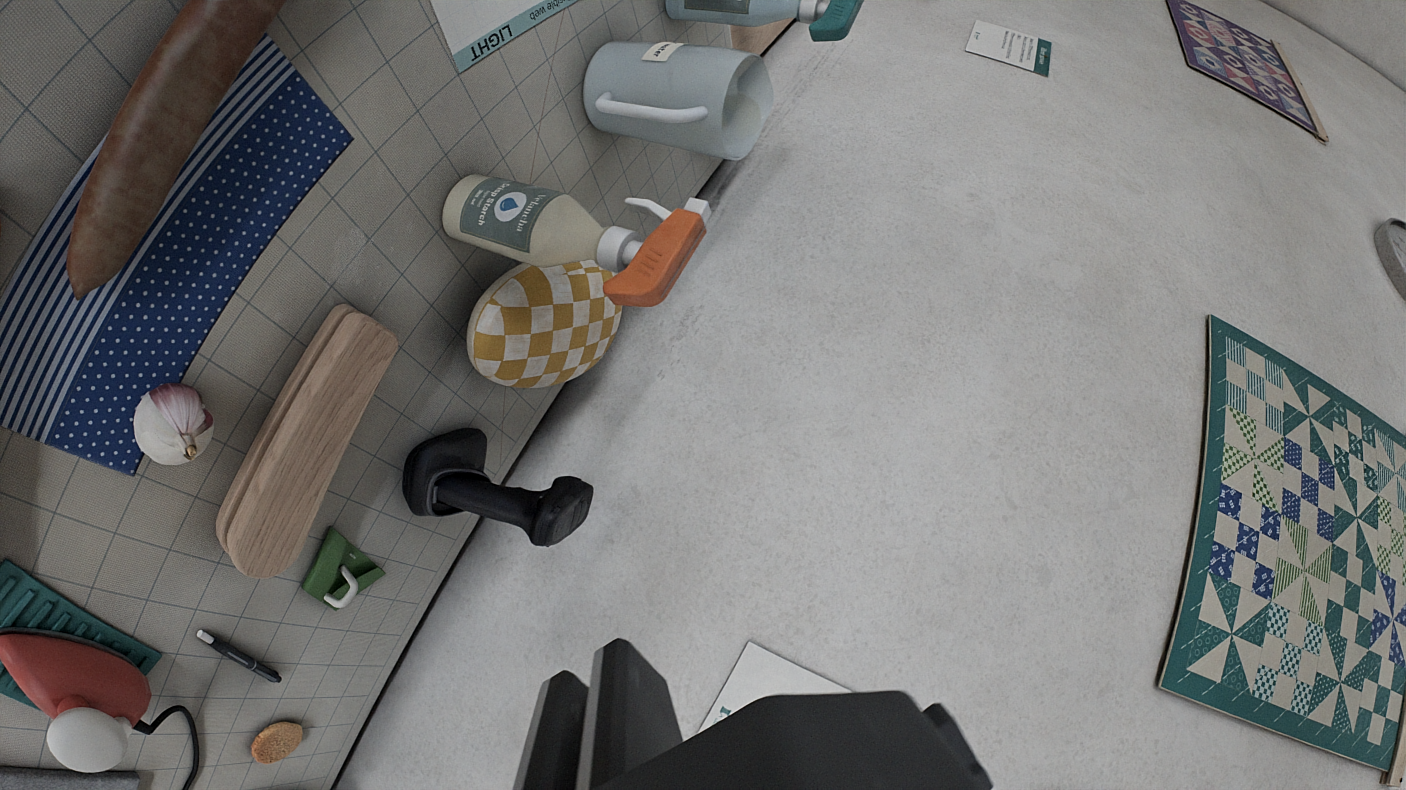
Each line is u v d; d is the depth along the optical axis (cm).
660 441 71.2
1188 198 74.7
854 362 71.6
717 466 68.5
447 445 52.0
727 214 86.7
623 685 10.1
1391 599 36.7
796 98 98.6
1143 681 46.8
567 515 53.3
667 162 72.7
